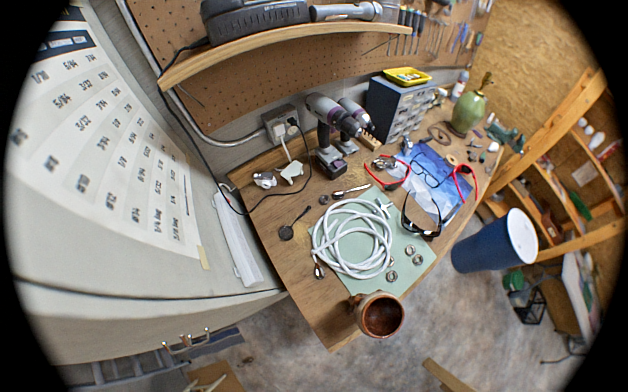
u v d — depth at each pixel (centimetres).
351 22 18.7
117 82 10.7
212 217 32.5
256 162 53.5
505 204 102.8
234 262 30.5
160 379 50.2
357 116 44.5
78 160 5.1
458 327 83.8
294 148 59.1
